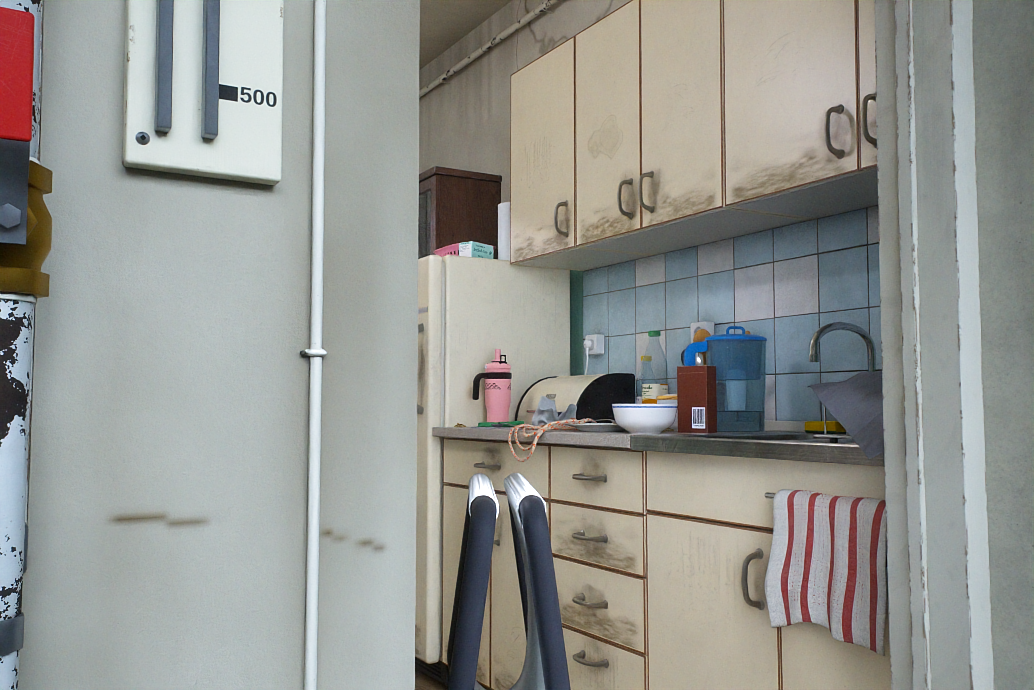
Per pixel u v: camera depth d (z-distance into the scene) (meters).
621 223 2.651
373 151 0.627
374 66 0.631
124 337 0.543
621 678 2.174
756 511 1.820
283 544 0.582
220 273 0.572
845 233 2.343
